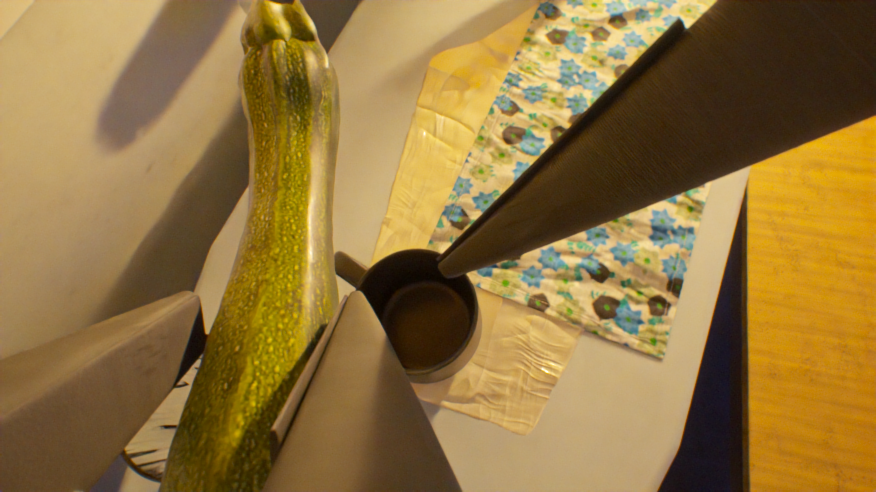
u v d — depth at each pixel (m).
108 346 0.084
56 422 0.070
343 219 0.423
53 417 0.069
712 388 0.974
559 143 0.074
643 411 0.361
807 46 0.053
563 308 0.387
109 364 0.081
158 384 0.096
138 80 0.413
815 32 0.052
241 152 0.579
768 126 0.057
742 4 0.055
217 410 0.094
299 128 0.139
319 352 0.084
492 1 0.496
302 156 0.136
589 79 0.458
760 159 0.061
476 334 0.327
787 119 0.056
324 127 0.144
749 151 0.059
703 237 0.404
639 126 0.065
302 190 0.131
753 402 0.542
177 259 0.542
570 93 0.454
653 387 0.367
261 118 0.139
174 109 0.461
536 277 0.397
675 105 0.062
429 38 0.484
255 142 0.138
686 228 0.406
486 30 0.484
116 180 0.429
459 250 0.090
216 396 0.096
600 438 0.356
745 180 0.422
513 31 0.482
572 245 0.405
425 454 0.054
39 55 0.336
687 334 0.378
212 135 0.522
